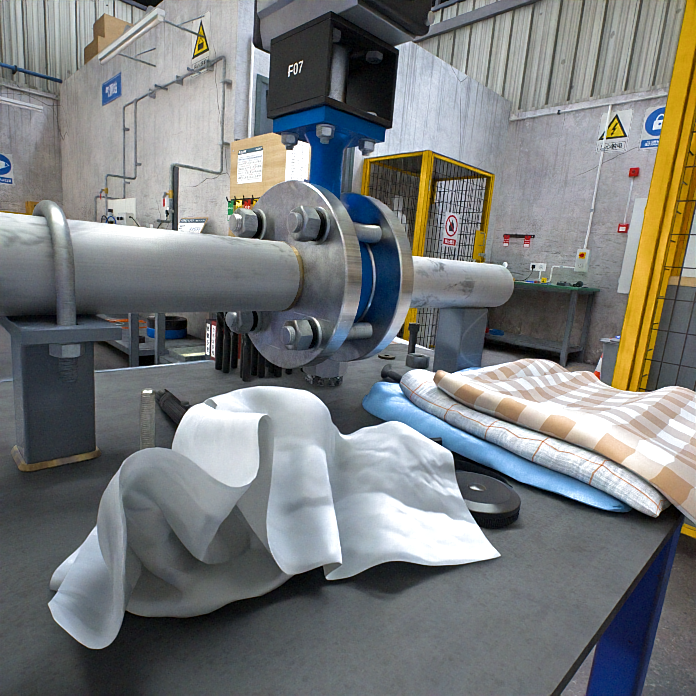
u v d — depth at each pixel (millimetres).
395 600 204
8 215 265
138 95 4317
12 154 6003
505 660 177
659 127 4417
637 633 538
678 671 1093
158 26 3910
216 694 154
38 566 206
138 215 4525
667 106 1415
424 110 4443
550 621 199
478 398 375
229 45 3145
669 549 511
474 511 267
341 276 359
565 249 5119
